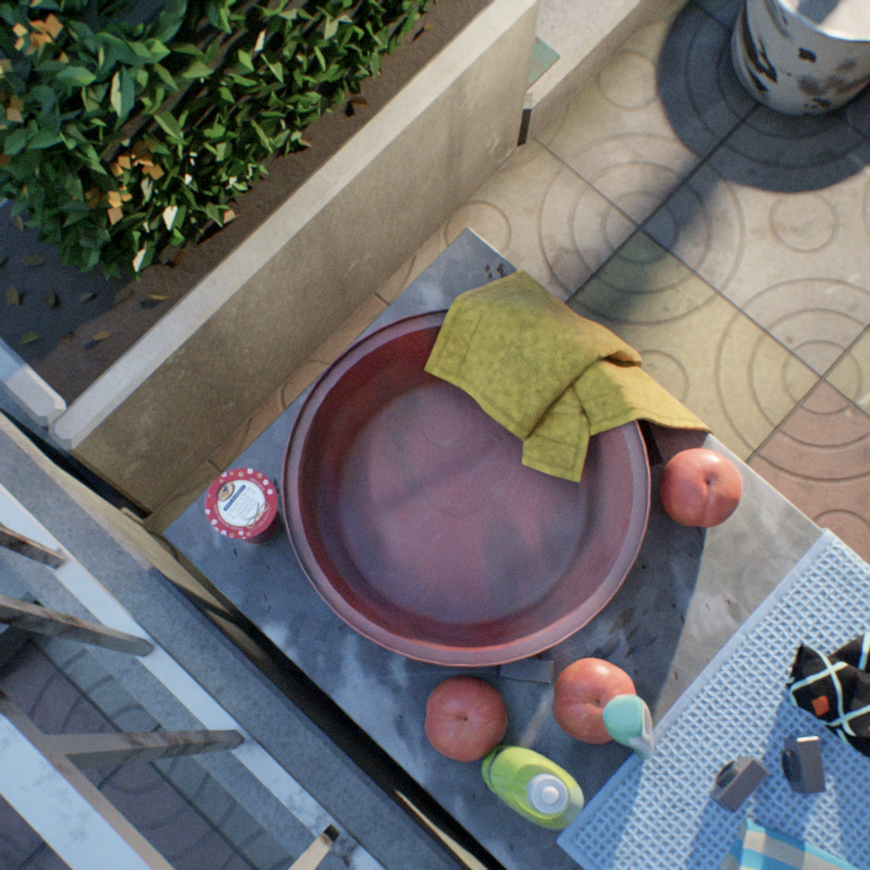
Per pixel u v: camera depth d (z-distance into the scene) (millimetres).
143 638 1110
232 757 1183
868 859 1077
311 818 1077
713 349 1801
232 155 1272
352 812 1170
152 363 1364
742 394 1784
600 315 1815
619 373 1089
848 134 1880
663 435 1172
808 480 1753
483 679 1119
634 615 1131
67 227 1218
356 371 1089
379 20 1319
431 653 1018
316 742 1185
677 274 1829
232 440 1775
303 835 1165
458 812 1092
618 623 1130
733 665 1118
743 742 1101
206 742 895
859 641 1118
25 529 1141
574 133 1885
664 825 1085
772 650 1120
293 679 1596
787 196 1857
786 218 1848
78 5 1055
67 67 1032
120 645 1007
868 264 1830
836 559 1138
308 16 1179
